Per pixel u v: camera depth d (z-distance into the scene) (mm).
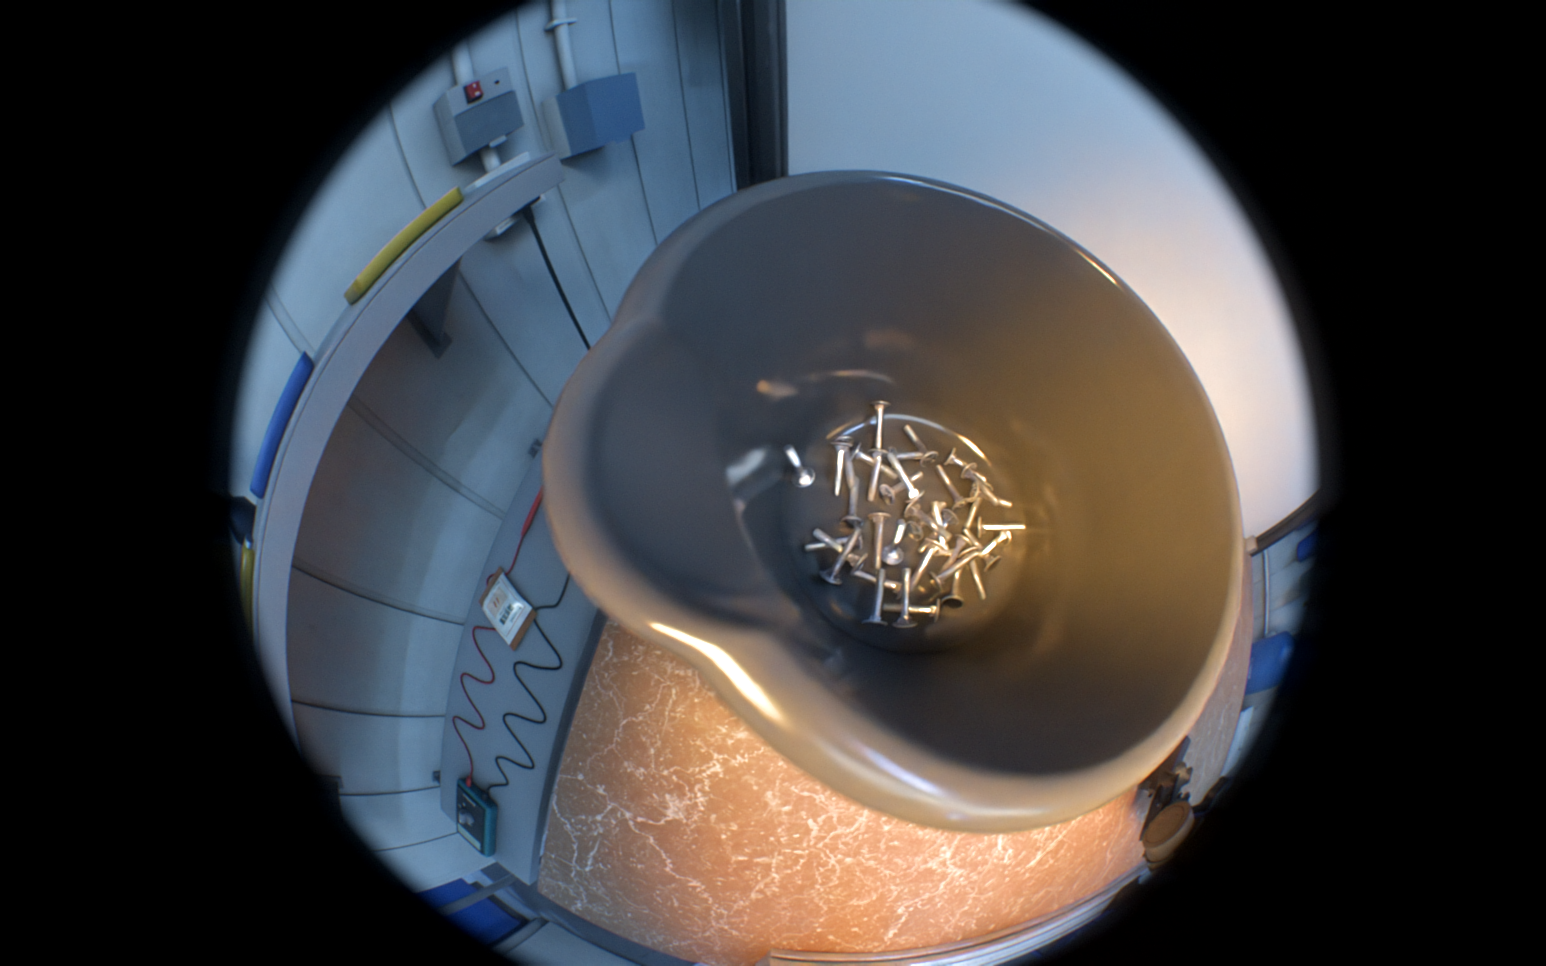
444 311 190
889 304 254
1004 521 309
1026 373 252
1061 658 137
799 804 214
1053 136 106
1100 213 143
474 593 370
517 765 268
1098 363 184
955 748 57
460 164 139
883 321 268
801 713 52
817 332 248
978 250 200
